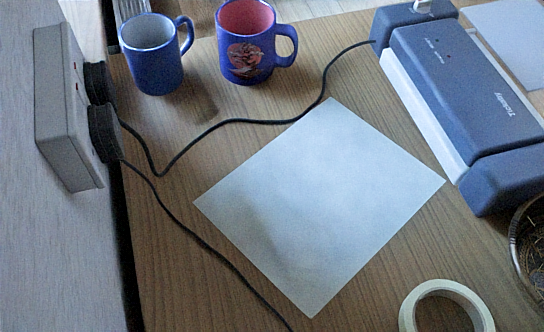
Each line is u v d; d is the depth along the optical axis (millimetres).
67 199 410
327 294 536
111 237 567
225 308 526
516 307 532
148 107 692
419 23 700
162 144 654
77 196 448
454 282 522
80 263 404
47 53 409
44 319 292
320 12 2159
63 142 363
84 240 436
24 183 313
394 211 599
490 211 574
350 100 706
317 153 648
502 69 699
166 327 513
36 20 449
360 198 609
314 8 2175
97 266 462
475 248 572
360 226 586
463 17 821
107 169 653
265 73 712
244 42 645
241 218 590
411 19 697
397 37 680
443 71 635
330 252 565
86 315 385
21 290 267
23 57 378
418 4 696
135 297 635
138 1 1003
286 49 767
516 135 574
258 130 671
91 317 398
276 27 665
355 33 792
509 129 579
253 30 733
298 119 679
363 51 768
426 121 644
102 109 417
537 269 552
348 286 542
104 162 427
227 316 521
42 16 478
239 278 546
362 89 719
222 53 686
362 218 592
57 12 560
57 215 370
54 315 311
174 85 699
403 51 670
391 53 714
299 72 738
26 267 283
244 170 631
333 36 787
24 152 327
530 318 525
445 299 536
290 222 587
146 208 596
